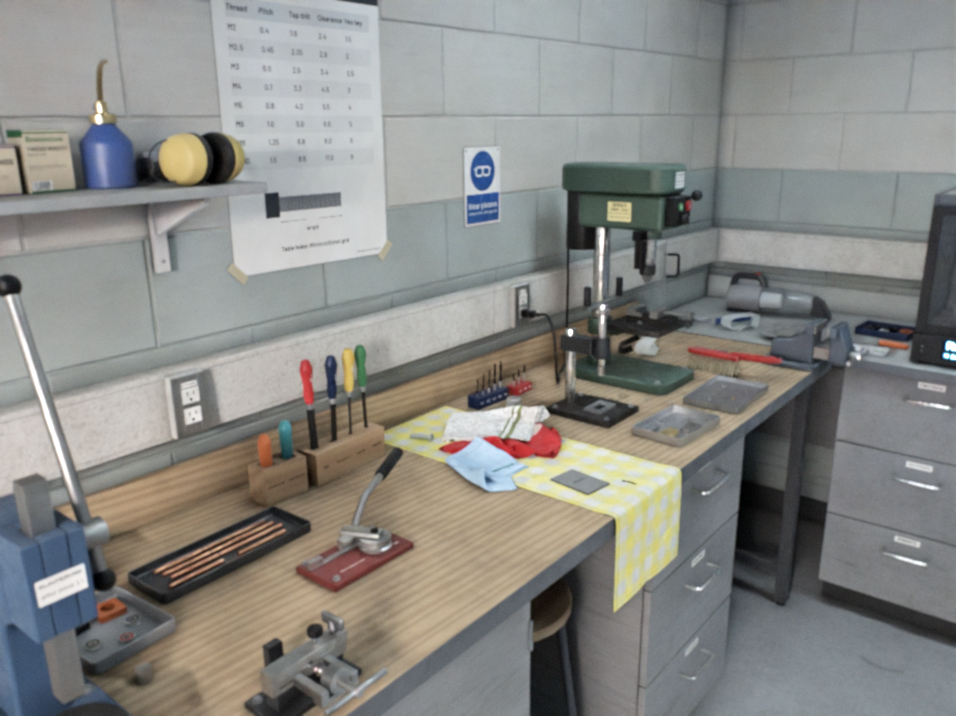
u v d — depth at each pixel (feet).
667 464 5.728
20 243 4.194
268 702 3.344
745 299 10.044
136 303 4.746
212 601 4.149
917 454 8.111
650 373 7.482
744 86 10.311
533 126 7.457
